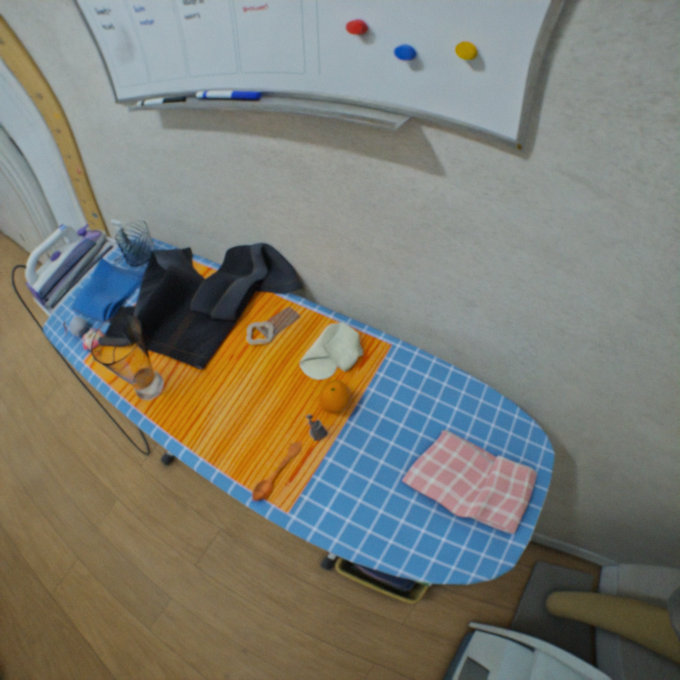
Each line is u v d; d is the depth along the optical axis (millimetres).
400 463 556
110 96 611
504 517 471
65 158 895
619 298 414
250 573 1183
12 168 1327
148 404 620
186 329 711
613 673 846
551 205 395
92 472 1389
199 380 648
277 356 675
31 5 527
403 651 974
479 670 869
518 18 244
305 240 688
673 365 410
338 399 572
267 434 589
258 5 343
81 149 832
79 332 698
